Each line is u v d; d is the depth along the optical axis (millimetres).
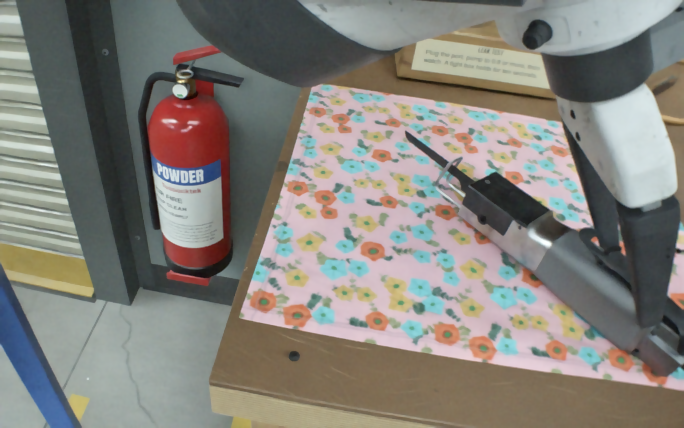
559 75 252
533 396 334
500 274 409
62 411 697
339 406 328
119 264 1320
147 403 1237
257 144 1085
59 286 1448
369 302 385
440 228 443
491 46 574
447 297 391
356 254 418
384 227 441
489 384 340
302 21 152
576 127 288
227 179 1023
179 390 1266
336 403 328
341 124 547
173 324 1402
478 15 149
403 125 552
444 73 606
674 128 590
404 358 353
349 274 403
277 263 409
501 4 130
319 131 536
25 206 1289
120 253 1307
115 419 1203
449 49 584
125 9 931
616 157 242
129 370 1297
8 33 947
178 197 990
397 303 385
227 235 1119
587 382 341
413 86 615
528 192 483
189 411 1228
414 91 606
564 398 333
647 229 253
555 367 349
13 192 1260
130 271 1395
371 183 481
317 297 387
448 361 352
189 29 937
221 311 1439
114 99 1066
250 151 1101
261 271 402
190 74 877
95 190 1157
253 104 1022
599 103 246
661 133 233
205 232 1058
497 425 319
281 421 356
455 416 323
